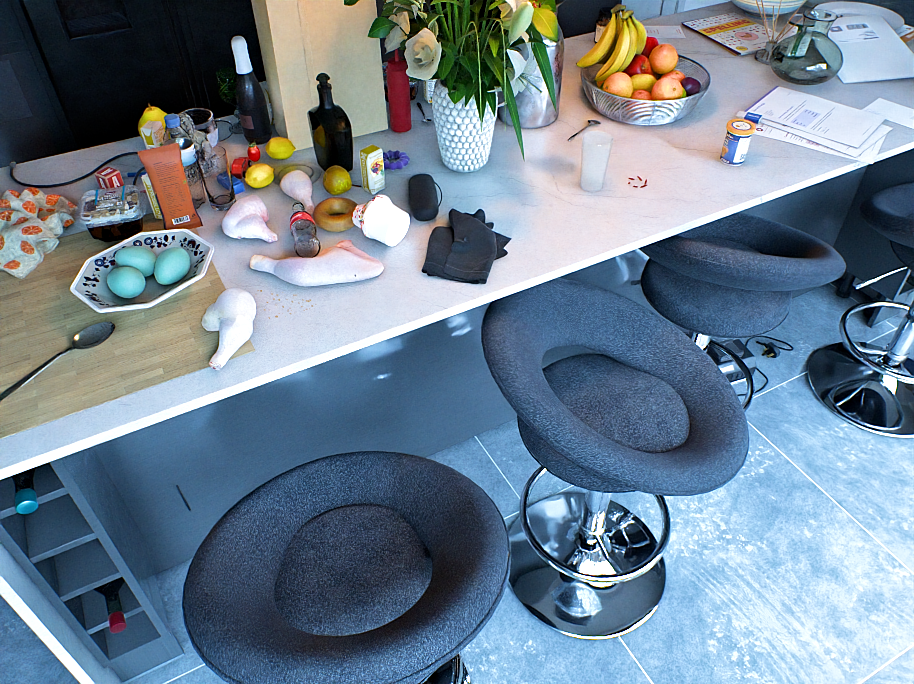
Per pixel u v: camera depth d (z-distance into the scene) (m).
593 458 1.278
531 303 1.490
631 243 1.493
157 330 1.306
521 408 1.302
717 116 1.899
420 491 1.349
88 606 1.565
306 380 1.787
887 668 1.761
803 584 1.922
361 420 1.980
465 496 1.272
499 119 1.898
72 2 2.381
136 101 2.555
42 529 1.371
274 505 1.336
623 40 1.796
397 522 1.345
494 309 1.431
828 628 1.835
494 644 1.812
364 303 1.360
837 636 1.819
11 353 1.266
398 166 1.702
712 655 1.788
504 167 1.719
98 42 2.388
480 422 2.264
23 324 1.321
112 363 1.246
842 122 1.855
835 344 2.568
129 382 1.212
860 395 2.355
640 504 2.108
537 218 1.561
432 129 1.861
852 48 2.130
